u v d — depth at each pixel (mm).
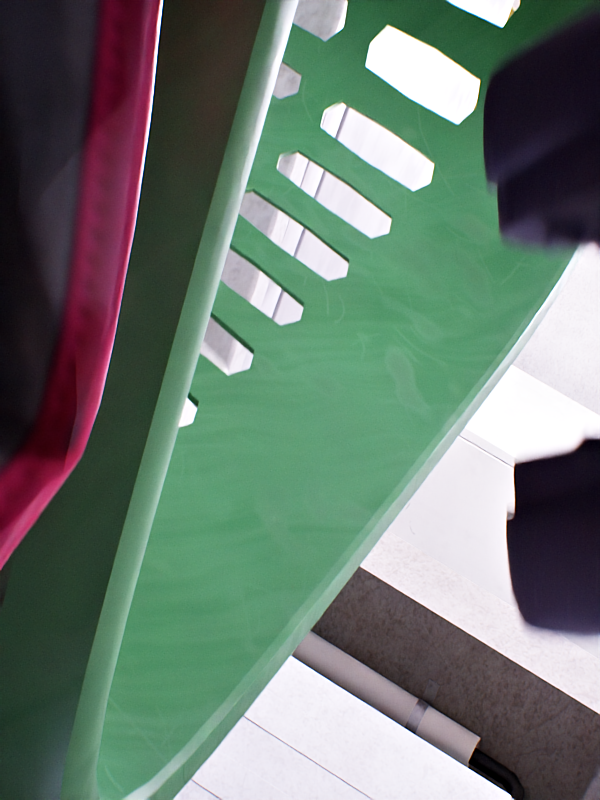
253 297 1152
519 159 128
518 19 944
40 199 319
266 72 382
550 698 3185
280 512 704
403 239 887
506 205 132
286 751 2863
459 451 6043
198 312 407
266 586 671
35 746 464
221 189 391
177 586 648
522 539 129
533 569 127
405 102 942
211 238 397
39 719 459
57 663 449
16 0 300
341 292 832
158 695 602
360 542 715
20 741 466
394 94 943
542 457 127
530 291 904
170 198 393
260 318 788
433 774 2951
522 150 128
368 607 3275
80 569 436
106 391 416
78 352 334
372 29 950
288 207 860
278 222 1135
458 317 864
